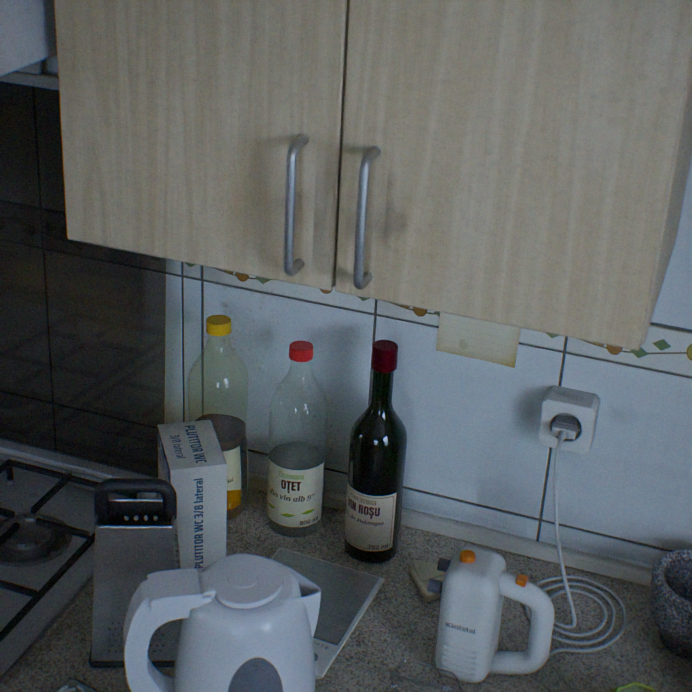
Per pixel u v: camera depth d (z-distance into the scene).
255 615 1.183
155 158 1.241
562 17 1.048
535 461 1.601
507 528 1.657
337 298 1.603
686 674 1.454
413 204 1.165
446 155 1.134
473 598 1.355
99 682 1.392
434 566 1.588
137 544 1.355
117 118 1.238
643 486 1.561
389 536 1.603
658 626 1.476
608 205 1.100
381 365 1.509
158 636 1.403
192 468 1.487
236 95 1.182
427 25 1.091
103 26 1.202
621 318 1.139
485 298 1.178
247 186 1.218
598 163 1.088
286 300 1.632
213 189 1.233
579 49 1.054
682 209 1.402
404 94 1.124
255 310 1.655
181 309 1.697
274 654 1.192
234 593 1.198
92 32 1.209
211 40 1.168
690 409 1.497
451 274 1.180
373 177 1.168
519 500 1.633
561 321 1.161
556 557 1.629
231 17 1.152
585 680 1.436
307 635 1.231
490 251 1.157
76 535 1.632
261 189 1.214
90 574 1.611
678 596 1.434
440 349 1.579
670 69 1.035
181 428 1.568
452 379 1.594
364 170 1.128
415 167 1.149
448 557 1.637
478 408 1.598
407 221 1.174
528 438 1.591
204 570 1.243
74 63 1.230
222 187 1.228
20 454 1.804
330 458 1.711
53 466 1.803
